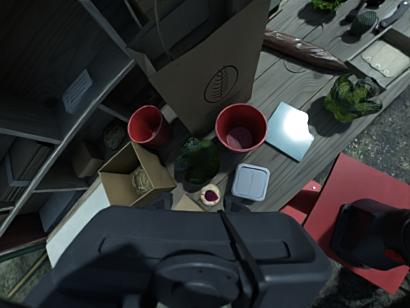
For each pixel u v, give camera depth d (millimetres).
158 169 337
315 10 344
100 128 464
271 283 60
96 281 61
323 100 309
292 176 307
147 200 317
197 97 221
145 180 368
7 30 185
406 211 238
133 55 184
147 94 427
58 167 412
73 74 294
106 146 434
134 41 174
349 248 312
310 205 560
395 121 896
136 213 115
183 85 183
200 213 124
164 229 102
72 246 77
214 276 68
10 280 1860
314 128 307
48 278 67
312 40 333
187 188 368
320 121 305
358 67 272
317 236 373
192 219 115
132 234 93
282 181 311
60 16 213
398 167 853
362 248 285
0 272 1967
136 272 67
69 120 283
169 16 172
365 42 298
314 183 993
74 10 219
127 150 315
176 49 231
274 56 357
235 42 166
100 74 276
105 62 279
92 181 465
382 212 274
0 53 196
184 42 227
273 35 331
